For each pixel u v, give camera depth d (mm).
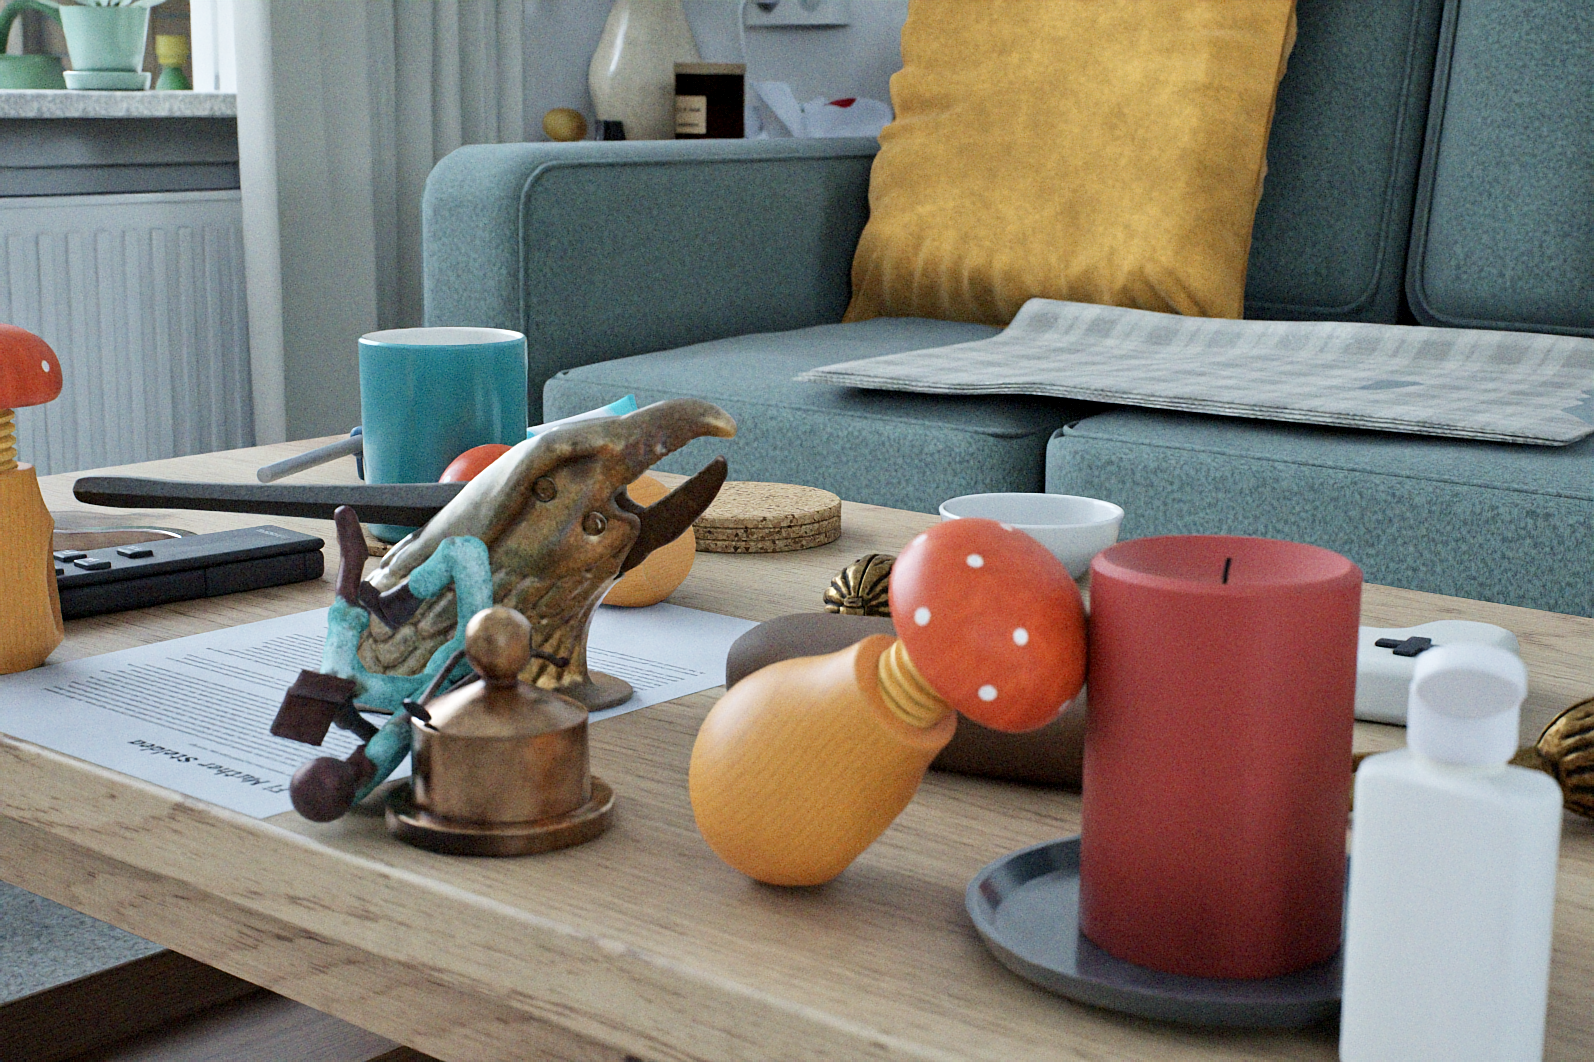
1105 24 2109
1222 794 558
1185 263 2033
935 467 1702
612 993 603
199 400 2464
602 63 2699
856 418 1752
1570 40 1969
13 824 862
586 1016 611
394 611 759
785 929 613
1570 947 606
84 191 2507
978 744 735
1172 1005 541
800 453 1784
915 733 607
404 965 658
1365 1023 517
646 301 2092
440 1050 717
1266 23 2085
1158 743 562
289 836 686
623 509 816
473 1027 705
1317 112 2124
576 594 819
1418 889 503
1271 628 551
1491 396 1635
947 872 658
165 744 775
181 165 2598
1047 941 591
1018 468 1677
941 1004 564
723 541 1097
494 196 1984
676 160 2118
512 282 1992
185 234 2417
